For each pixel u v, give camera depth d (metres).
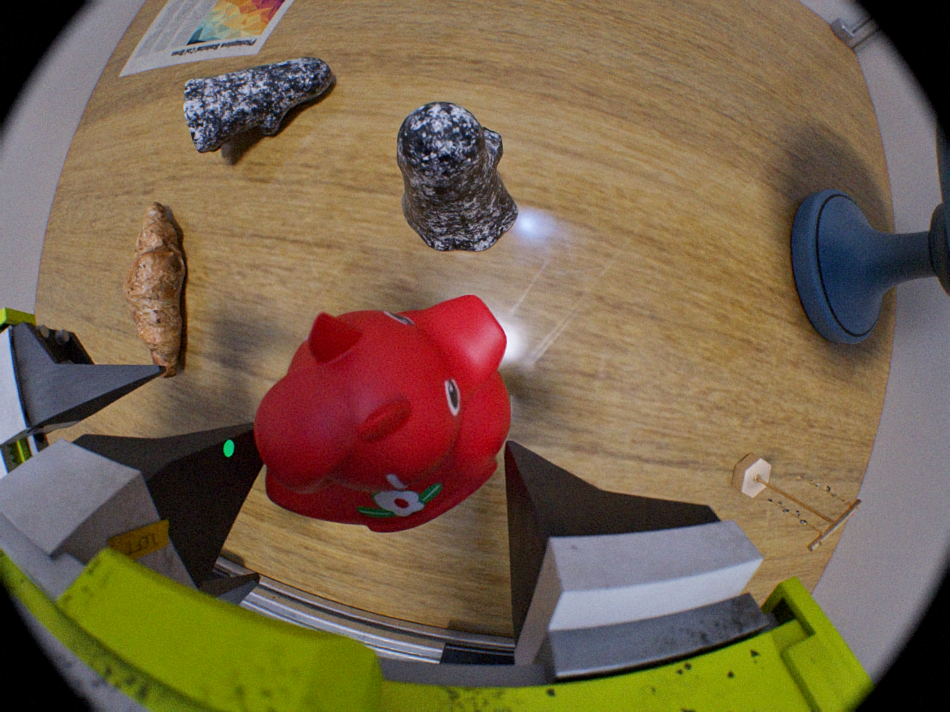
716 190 0.241
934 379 0.172
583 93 0.238
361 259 0.251
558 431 0.257
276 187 0.248
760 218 0.241
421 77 0.240
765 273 0.244
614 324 0.251
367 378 0.059
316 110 0.243
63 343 0.082
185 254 0.254
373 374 0.060
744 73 0.228
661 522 0.056
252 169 0.247
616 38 0.232
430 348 0.070
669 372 0.252
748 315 0.248
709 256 0.245
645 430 0.256
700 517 0.056
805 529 0.261
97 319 0.261
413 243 0.250
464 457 0.102
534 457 0.095
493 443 0.108
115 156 0.247
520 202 0.246
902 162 0.194
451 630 0.271
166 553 0.052
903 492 0.186
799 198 0.237
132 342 0.261
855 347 0.245
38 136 0.181
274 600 0.247
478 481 0.110
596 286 0.249
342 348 0.059
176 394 0.263
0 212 0.162
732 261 0.245
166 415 0.265
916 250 0.126
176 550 0.056
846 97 0.220
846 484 0.256
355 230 0.250
